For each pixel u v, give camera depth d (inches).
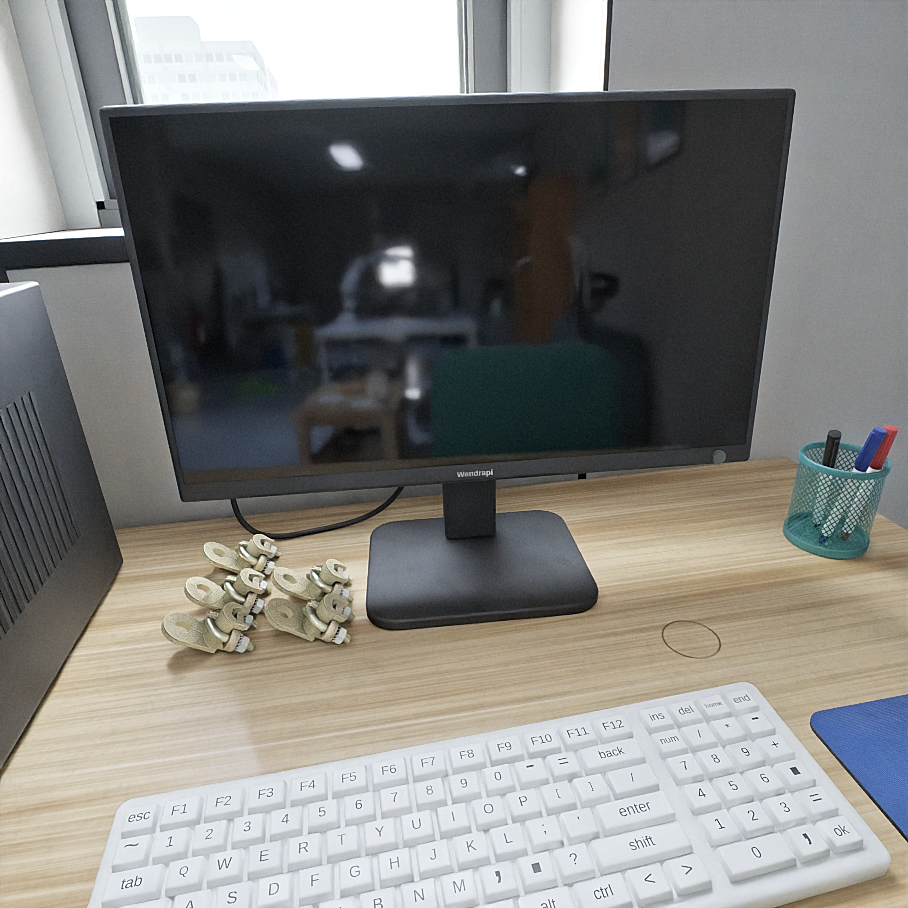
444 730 17.19
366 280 19.36
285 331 19.66
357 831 13.64
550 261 19.68
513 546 25.01
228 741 17.07
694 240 19.87
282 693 18.67
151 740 17.17
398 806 14.10
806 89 26.09
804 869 12.80
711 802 13.97
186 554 26.15
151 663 20.05
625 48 24.31
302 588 22.55
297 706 18.17
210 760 16.50
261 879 12.70
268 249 18.76
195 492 21.29
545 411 21.44
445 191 18.67
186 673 19.58
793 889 12.49
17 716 16.98
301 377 20.23
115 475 27.95
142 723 17.74
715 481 30.74
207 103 17.32
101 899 12.59
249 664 19.88
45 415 20.16
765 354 31.02
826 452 22.95
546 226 19.30
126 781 15.96
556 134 18.40
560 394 21.27
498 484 31.50
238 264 18.83
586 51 26.07
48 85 27.58
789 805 13.84
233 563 24.39
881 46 25.86
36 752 16.87
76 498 21.72
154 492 28.59
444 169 18.45
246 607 21.66
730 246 20.05
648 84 25.00
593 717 16.47
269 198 18.27
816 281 29.85
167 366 19.69
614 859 12.90
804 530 25.97
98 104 29.03
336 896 12.59
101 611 22.69
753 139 18.96
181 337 19.42
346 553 25.82
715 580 23.16
